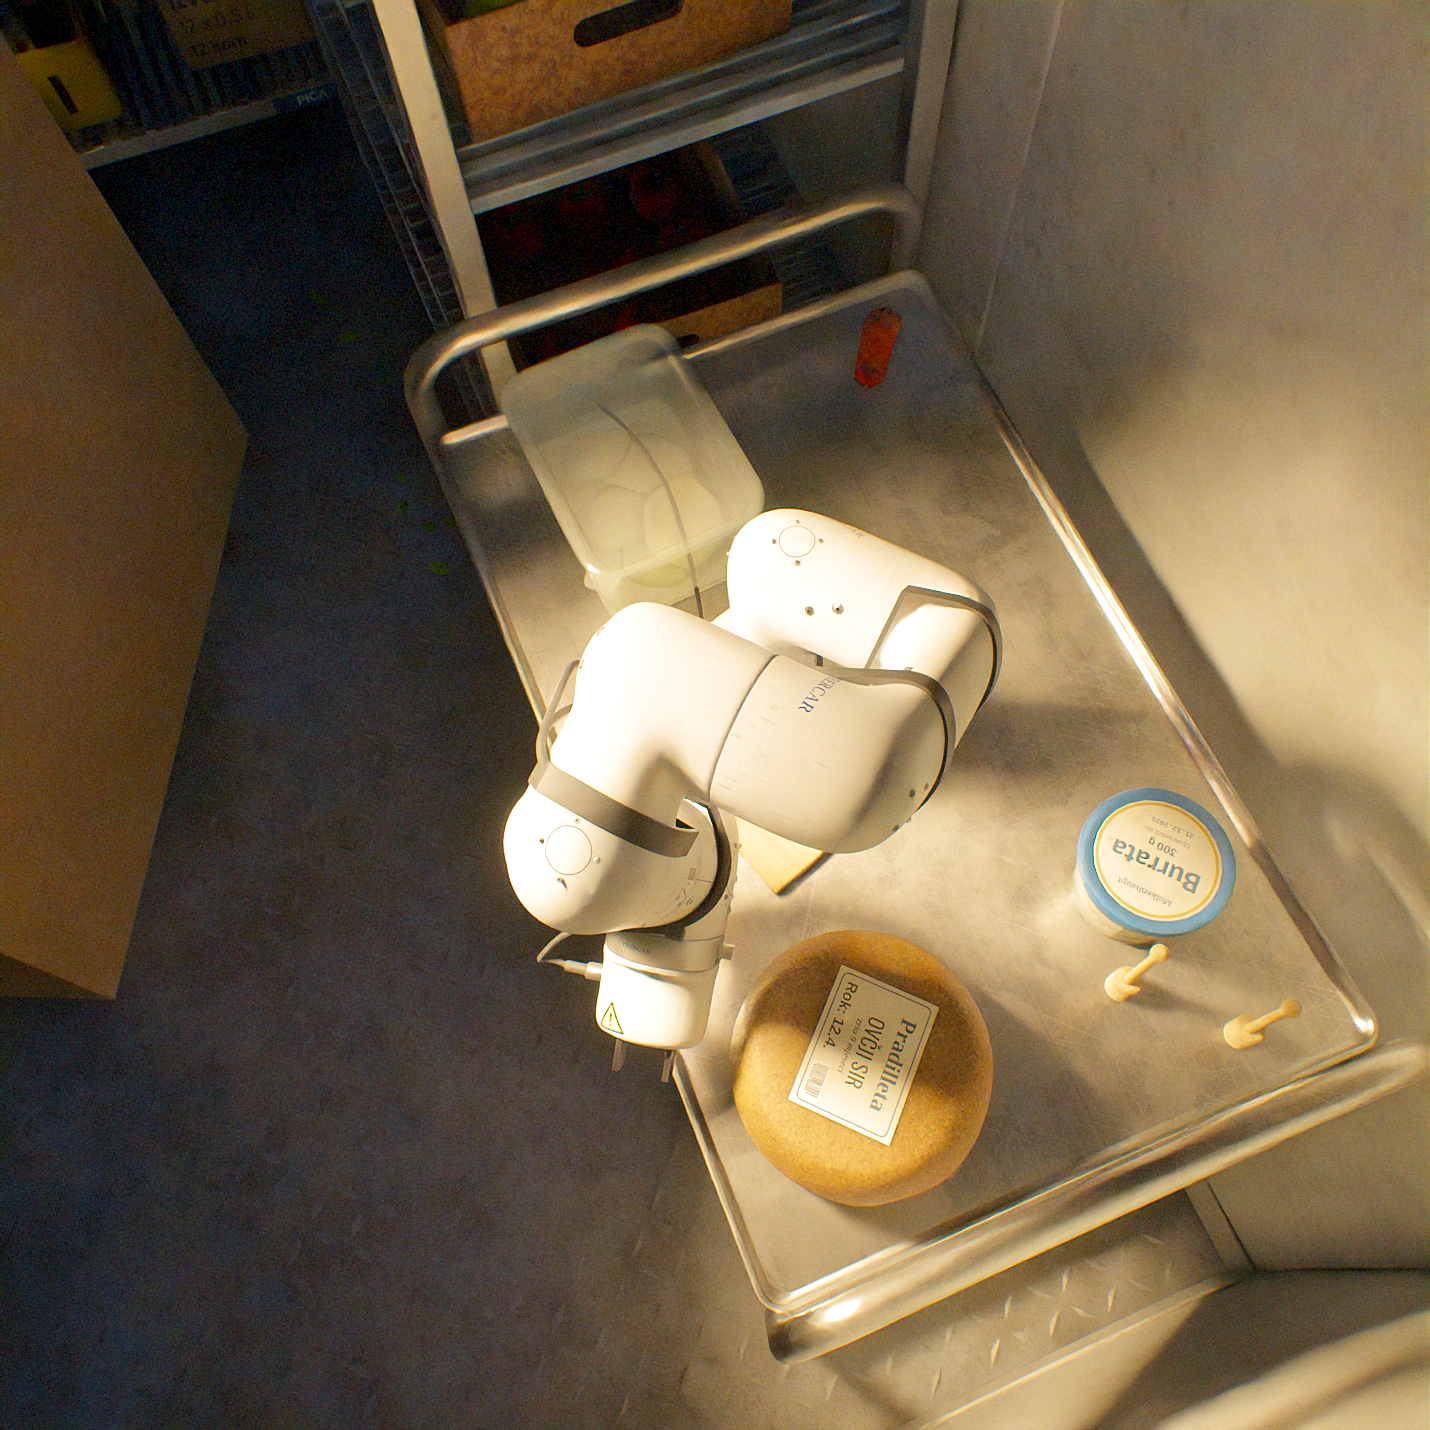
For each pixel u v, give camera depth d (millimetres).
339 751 1958
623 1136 1737
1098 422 1170
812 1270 896
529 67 1096
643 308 1497
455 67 1069
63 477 1640
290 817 1920
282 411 2197
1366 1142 1202
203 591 2030
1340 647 956
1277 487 957
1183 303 984
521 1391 1627
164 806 1931
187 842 1909
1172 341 1016
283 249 2329
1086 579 1097
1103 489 1206
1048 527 1117
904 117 1201
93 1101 1772
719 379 1184
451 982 1820
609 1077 1766
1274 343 901
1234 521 1024
